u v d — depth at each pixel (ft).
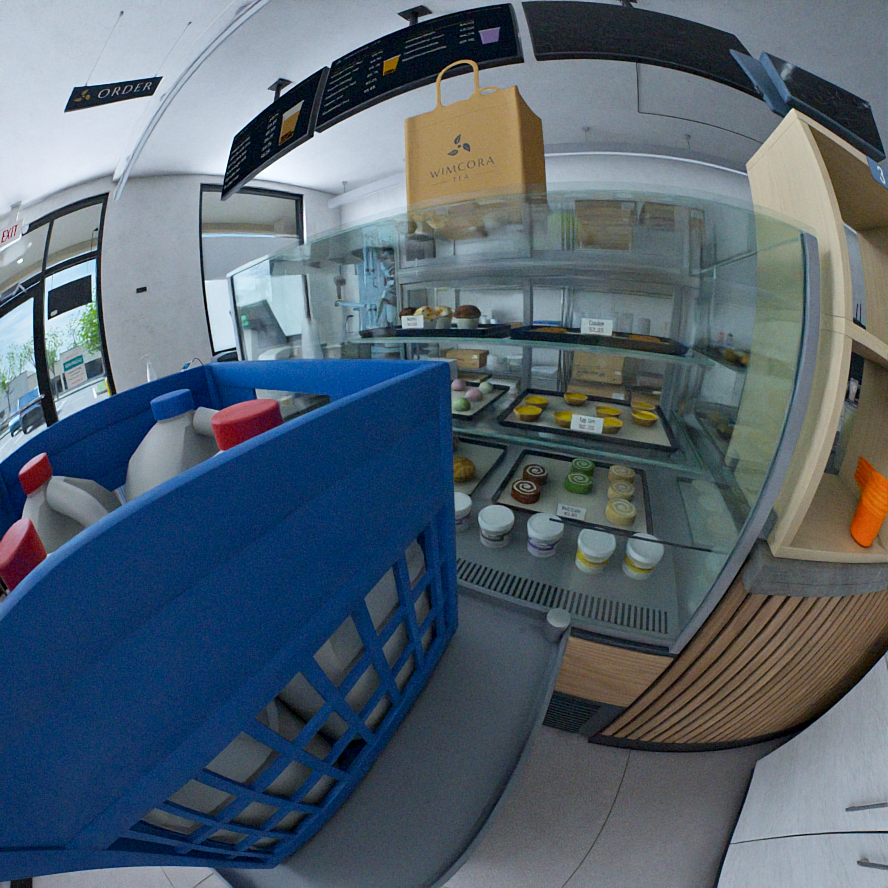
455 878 0.688
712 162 4.268
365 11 1.386
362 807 0.411
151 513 0.170
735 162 3.845
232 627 0.240
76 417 0.541
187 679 0.180
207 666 0.205
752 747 1.087
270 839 0.177
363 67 2.354
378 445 0.438
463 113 1.153
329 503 0.366
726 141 3.553
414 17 1.684
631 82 2.969
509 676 0.808
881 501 0.419
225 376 0.969
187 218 5.897
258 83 2.707
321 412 0.339
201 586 0.212
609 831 0.988
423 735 0.638
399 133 6.352
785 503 0.818
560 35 1.302
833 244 0.352
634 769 1.652
